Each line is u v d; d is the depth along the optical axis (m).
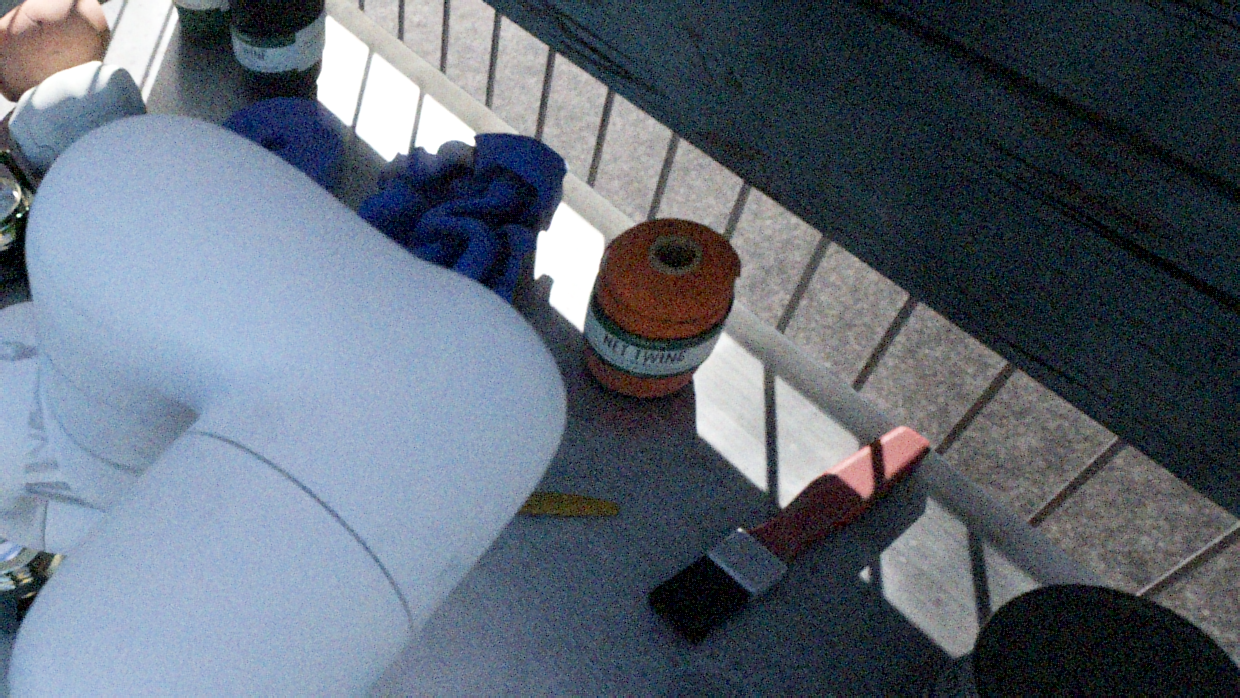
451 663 0.643
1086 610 0.507
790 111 0.636
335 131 0.860
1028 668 0.499
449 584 0.259
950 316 0.610
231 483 0.244
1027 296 0.562
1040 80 0.502
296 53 0.891
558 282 0.776
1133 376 0.533
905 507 0.634
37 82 0.959
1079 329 0.546
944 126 0.555
